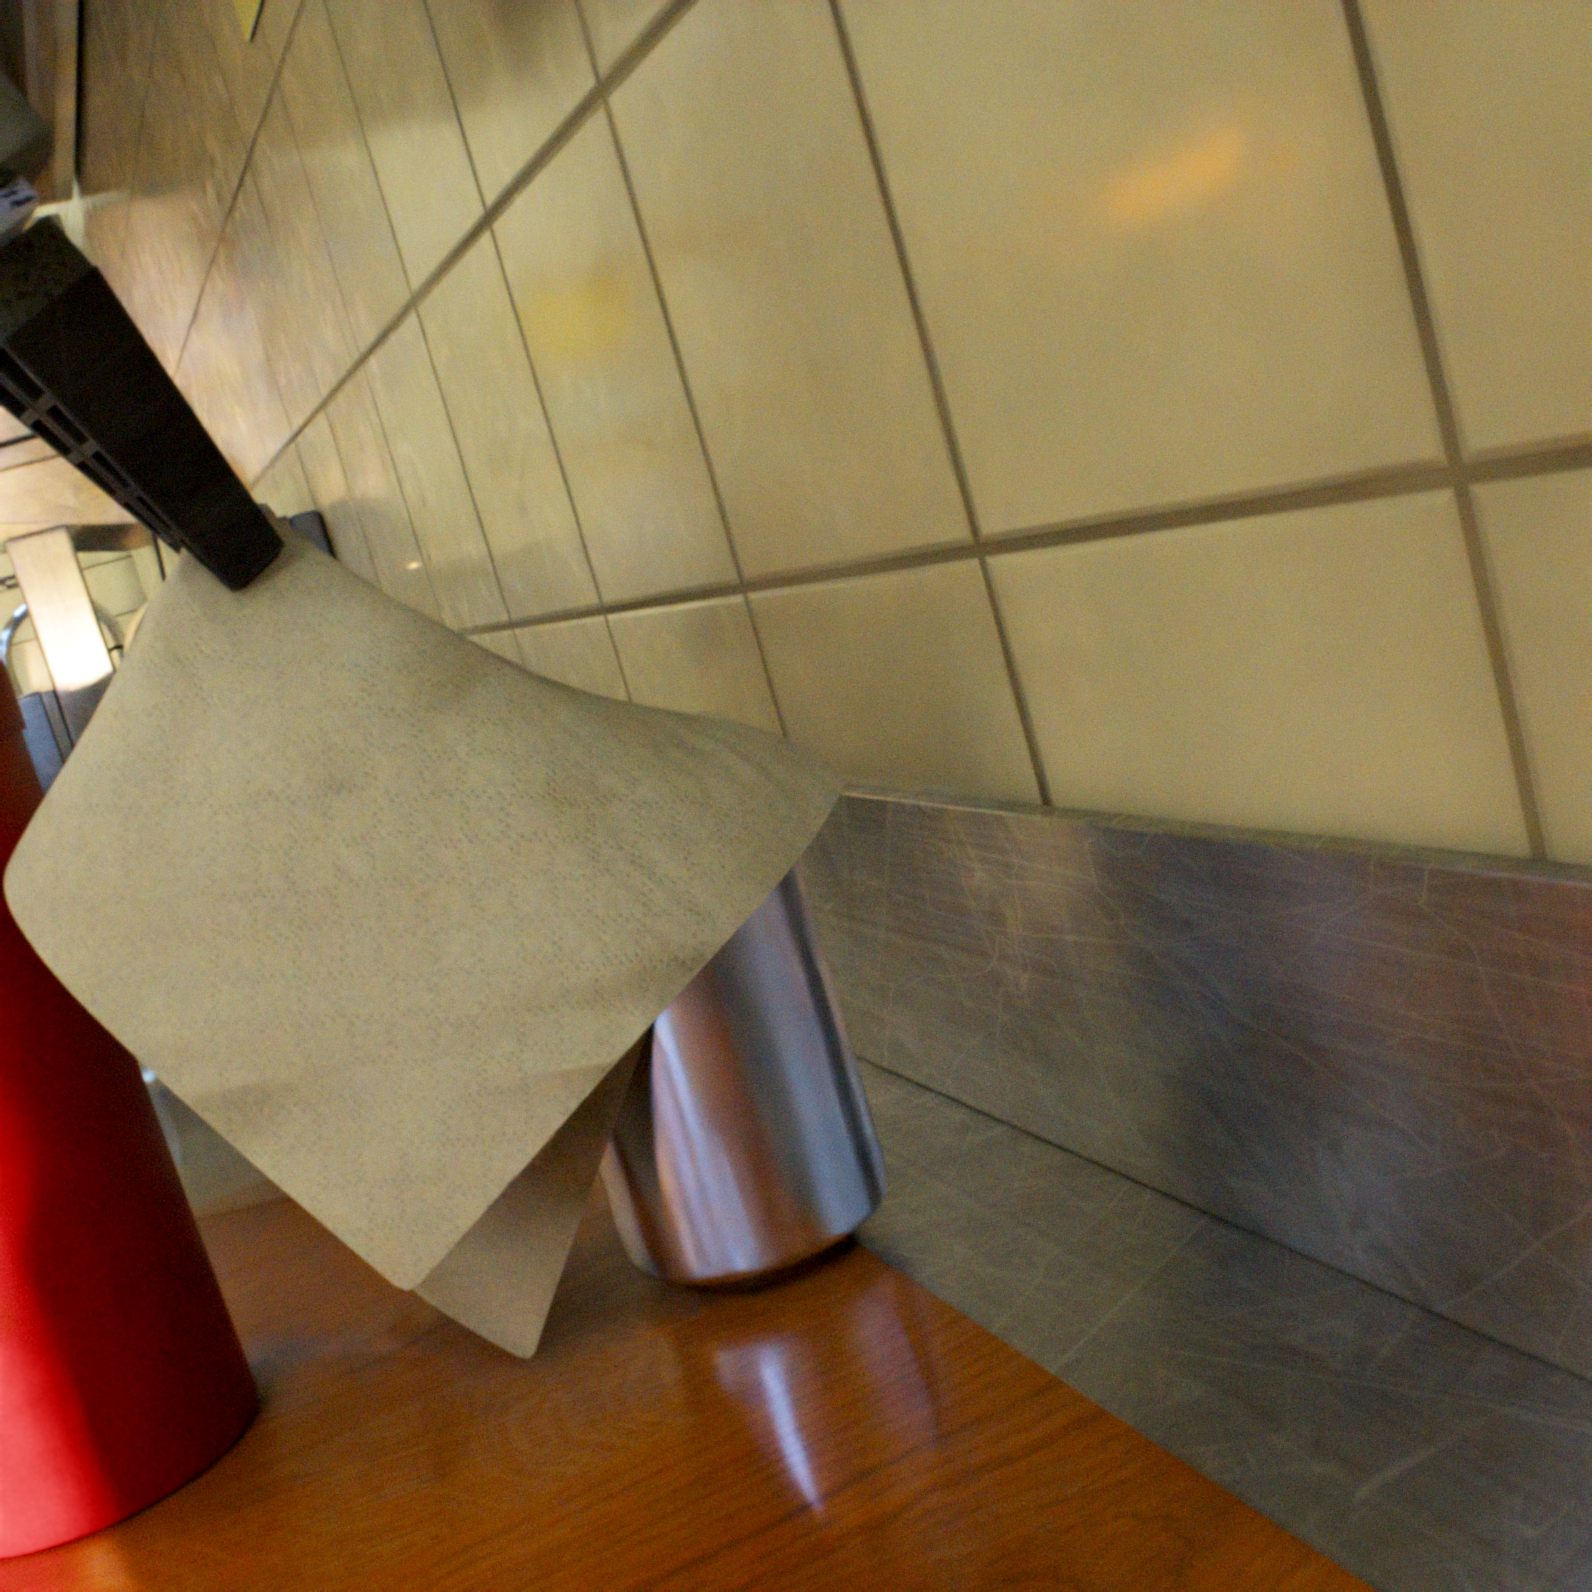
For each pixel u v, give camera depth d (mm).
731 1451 341
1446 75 238
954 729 440
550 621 751
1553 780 263
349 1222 358
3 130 289
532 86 564
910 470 417
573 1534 327
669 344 529
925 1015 499
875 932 513
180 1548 362
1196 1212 391
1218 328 300
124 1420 380
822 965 412
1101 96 308
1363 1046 318
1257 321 290
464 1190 357
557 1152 384
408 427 878
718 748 392
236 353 1323
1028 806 414
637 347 554
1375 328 267
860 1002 543
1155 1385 327
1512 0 225
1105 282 325
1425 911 290
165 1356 388
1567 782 261
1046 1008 429
